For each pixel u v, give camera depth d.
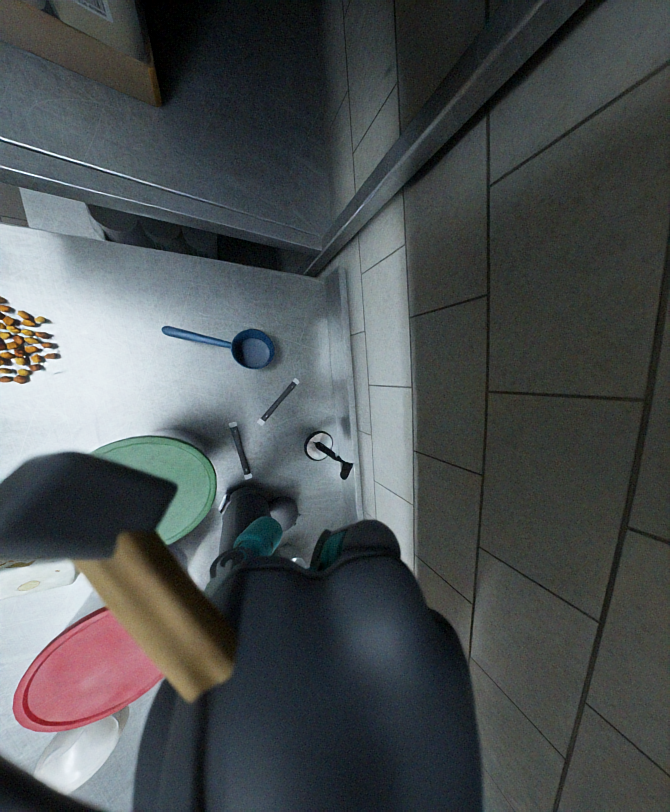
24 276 0.202
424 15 0.190
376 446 0.377
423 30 0.193
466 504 0.241
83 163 0.195
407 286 0.266
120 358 0.252
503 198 0.166
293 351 0.385
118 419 0.256
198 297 0.293
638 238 0.115
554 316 0.153
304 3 0.297
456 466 0.246
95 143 0.197
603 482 0.143
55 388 0.222
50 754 0.213
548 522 0.175
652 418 0.121
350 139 0.307
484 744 0.264
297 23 0.294
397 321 0.290
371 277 0.320
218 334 0.313
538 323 0.162
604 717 0.157
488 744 0.258
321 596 0.059
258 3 0.263
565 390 0.154
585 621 0.161
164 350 0.277
